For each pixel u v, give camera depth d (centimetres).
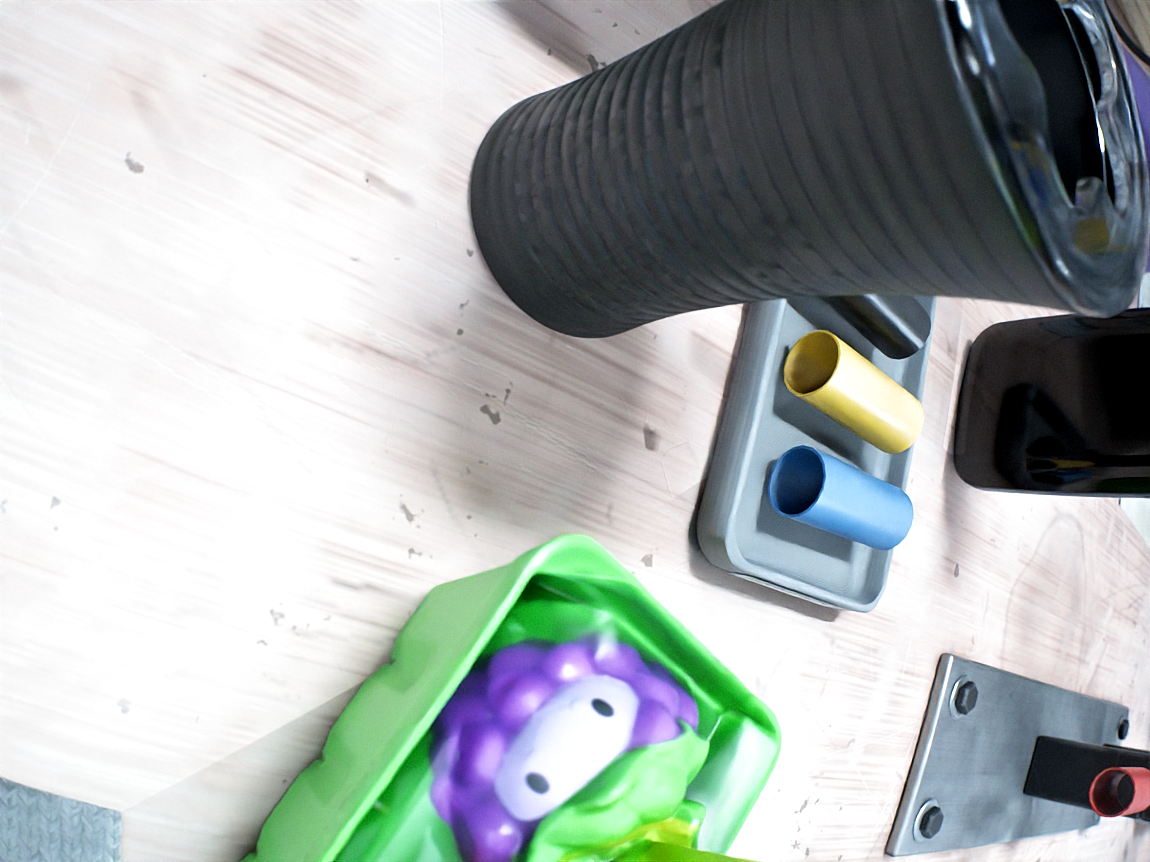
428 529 17.4
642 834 13.6
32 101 12.6
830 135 10.3
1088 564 38.7
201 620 14.6
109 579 13.6
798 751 24.3
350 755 13.8
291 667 15.6
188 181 14.5
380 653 16.7
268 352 15.5
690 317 21.7
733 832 15.5
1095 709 39.3
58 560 13.1
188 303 14.6
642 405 20.8
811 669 24.6
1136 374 23.5
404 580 17.1
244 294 15.2
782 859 24.1
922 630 28.3
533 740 13.1
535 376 19.0
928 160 9.2
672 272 15.0
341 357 16.4
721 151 12.2
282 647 15.6
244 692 15.1
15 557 12.6
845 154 10.3
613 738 13.2
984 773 30.9
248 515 15.3
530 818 12.7
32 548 12.8
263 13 15.2
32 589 12.8
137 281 14.0
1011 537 32.6
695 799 15.7
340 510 16.3
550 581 14.9
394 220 17.1
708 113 12.2
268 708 15.3
